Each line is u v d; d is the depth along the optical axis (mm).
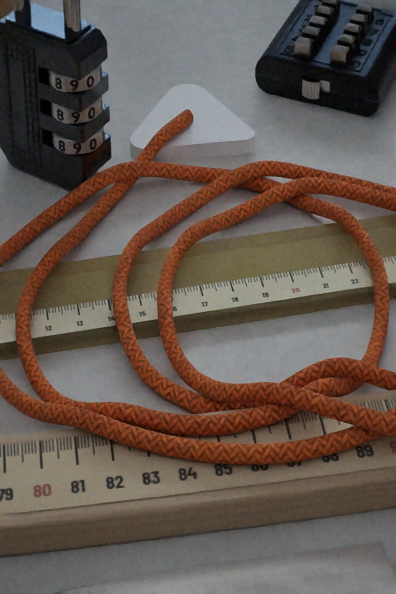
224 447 379
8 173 506
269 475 378
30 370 417
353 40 535
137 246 457
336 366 403
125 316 430
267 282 449
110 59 567
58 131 487
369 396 401
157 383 415
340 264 456
